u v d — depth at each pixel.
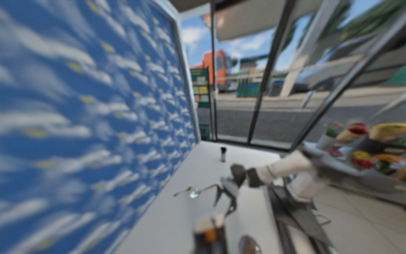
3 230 0.286
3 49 0.255
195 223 0.261
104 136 0.373
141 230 0.535
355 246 1.009
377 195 1.223
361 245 1.018
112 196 0.430
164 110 0.611
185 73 0.747
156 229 0.530
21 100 0.266
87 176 0.357
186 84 0.787
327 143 1.350
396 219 1.185
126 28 0.410
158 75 0.544
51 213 0.323
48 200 0.314
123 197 0.469
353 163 1.138
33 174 0.289
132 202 0.513
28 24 0.273
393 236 1.088
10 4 0.263
